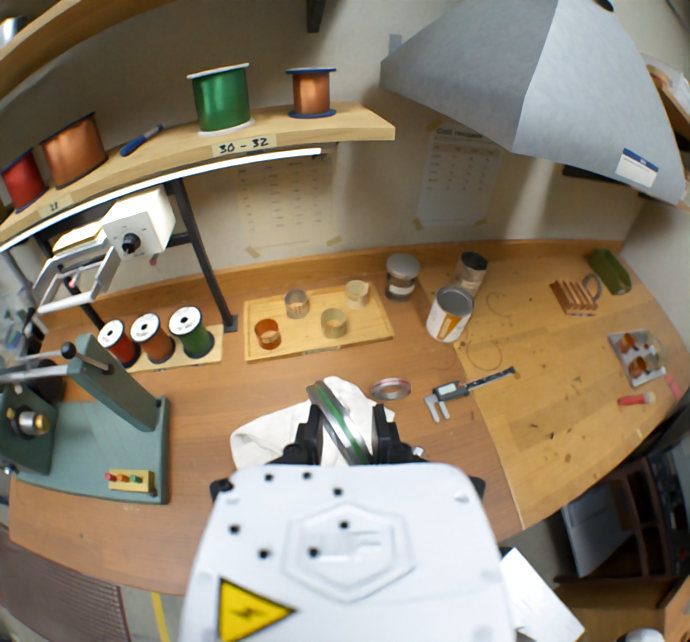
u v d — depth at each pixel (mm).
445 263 802
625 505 710
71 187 261
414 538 72
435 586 54
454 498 87
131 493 377
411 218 699
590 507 790
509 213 728
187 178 504
